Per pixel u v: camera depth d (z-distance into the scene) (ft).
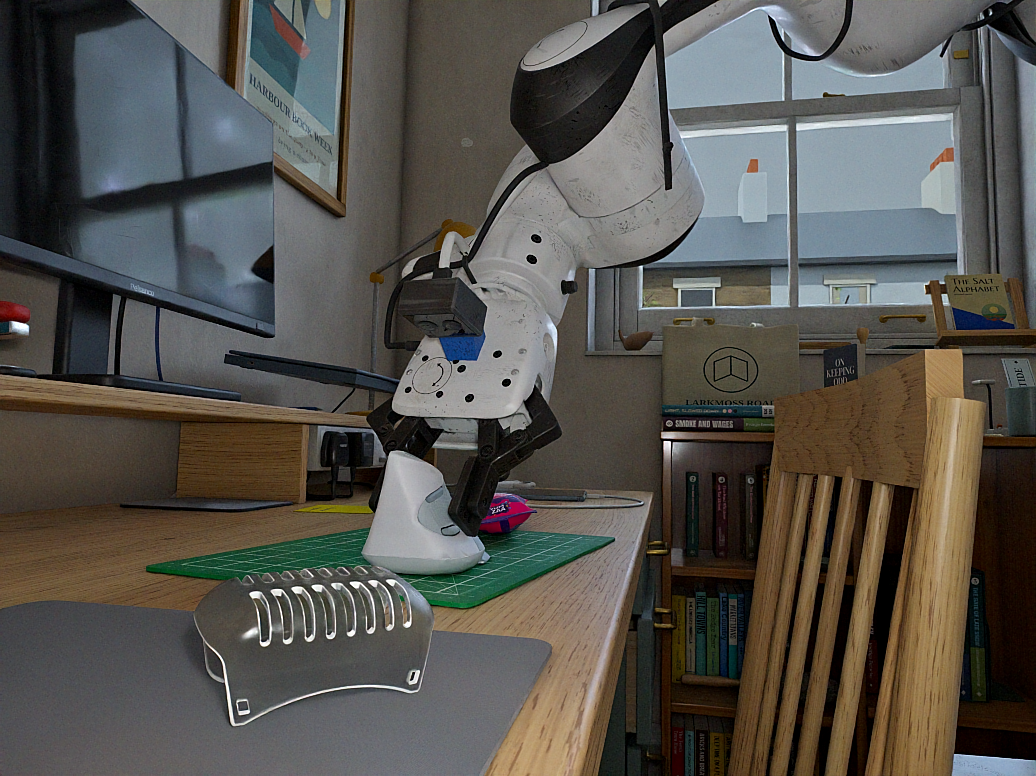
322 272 4.790
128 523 2.183
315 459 3.122
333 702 0.687
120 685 0.721
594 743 0.705
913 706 1.178
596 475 5.648
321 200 4.650
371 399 4.720
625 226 1.701
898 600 1.377
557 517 2.685
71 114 2.158
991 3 1.708
